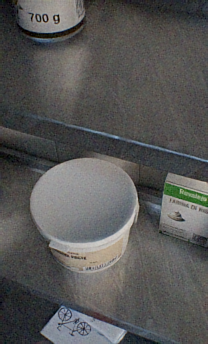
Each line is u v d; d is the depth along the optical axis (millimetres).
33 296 1172
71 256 788
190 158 417
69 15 532
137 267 850
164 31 554
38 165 1007
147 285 825
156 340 780
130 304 802
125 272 844
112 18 579
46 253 878
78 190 805
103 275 842
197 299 803
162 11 586
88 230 748
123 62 515
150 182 932
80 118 454
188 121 445
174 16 576
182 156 419
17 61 524
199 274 836
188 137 430
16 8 534
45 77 502
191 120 446
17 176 1014
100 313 795
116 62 515
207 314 784
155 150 426
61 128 457
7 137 1013
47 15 521
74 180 821
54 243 740
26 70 512
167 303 800
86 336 1089
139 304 801
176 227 857
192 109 457
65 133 461
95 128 444
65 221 762
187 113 453
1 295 1943
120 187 806
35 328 1115
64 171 837
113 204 782
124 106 464
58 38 547
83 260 794
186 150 419
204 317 781
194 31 552
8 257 875
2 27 575
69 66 514
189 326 771
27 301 1163
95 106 466
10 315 1140
